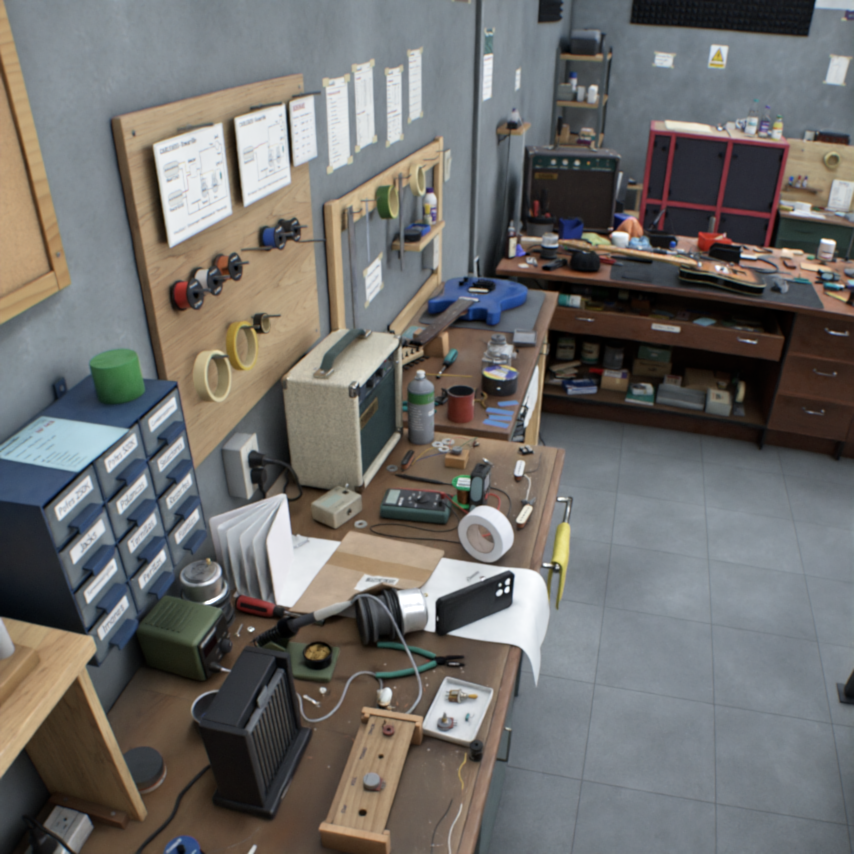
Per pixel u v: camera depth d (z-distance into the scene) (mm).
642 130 6508
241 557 1452
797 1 5573
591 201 3950
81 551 889
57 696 815
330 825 1051
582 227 3801
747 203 4750
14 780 1041
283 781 1139
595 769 2285
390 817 1117
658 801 2194
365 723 1213
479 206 3599
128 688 1303
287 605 1471
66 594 888
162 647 1280
